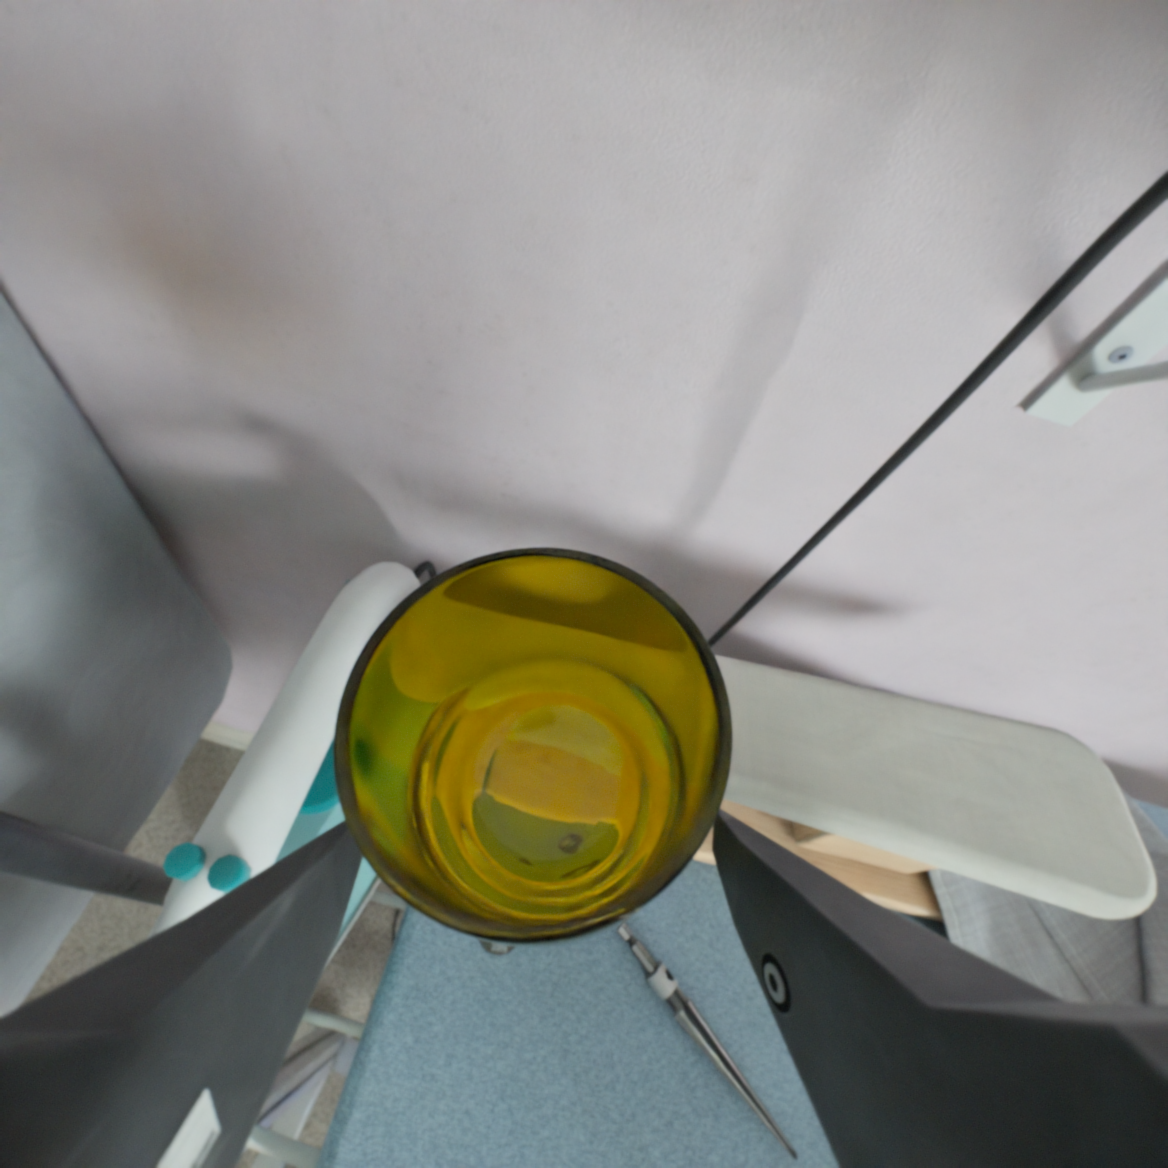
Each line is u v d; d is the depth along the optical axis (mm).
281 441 396
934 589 366
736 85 196
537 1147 258
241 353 341
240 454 418
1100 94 178
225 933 73
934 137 195
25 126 263
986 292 228
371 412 355
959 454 287
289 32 212
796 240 228
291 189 258
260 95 231
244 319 321
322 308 304
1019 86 181
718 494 344
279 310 311
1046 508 300
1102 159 190
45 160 273
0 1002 458
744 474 327
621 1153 263
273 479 433
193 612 564
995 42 174
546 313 277
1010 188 201
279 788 217
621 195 230
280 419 379
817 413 287
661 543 391
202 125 245
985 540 326
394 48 209
